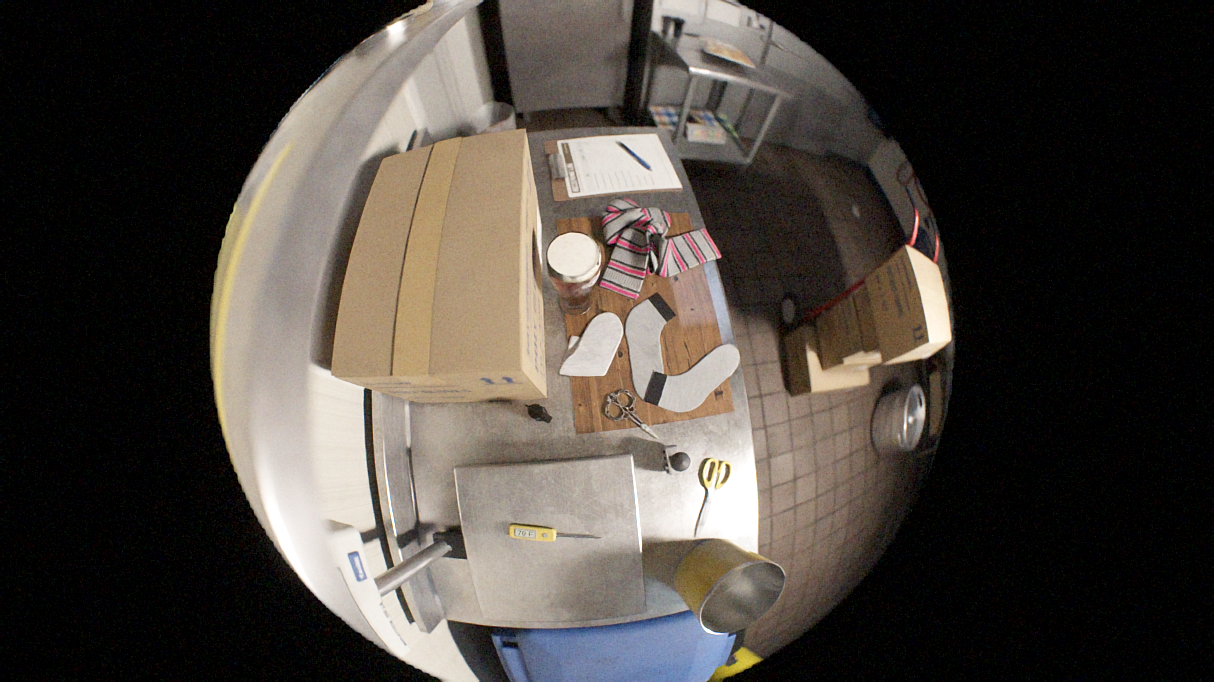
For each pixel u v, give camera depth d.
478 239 0.399
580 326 0.658
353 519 0.396
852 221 1.840
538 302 0.581
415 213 0.412
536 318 0.533
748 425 0.603
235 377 0.055
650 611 0.491
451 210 0.414
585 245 0.507
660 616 0.507
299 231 0.081
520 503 0.503
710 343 0.649
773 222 1.780
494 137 0.457
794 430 1.426
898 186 1.553
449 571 0.513
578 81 1.620
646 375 0.628
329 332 0.441
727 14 0.884
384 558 0.439
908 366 1.507
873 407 1.439
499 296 0.377
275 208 0.073
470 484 0.510
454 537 0.500
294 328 0.082
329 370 0.429
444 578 0.507
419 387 0.437
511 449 0.592
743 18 0.868
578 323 0.659
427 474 0.573
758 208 1.807
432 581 0.500
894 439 1.134
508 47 1.284
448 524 0.545
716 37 1.159
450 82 1.292
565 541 0.484
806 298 1.638
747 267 1.680
